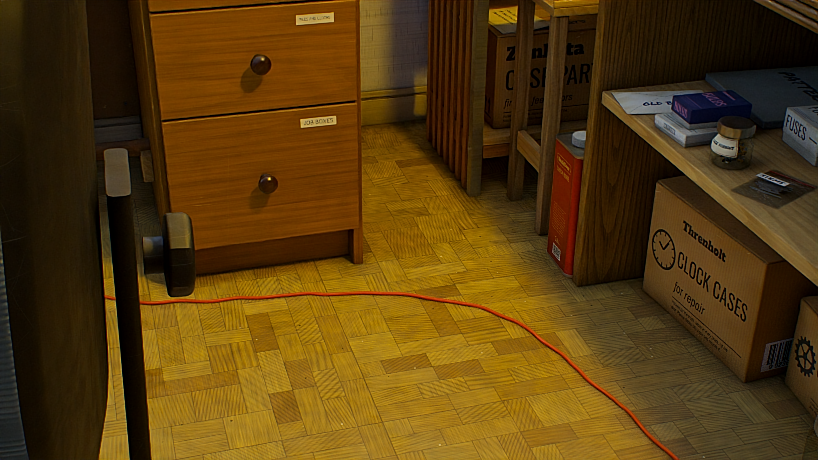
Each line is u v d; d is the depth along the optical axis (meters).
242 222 1.899
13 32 0.429
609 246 1.939
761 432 1.612
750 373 1.710
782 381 1.722
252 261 2.011
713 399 1.680
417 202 2.250
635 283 1.976
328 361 1.760
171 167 1.813
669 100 1.726
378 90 2.566
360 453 1.564
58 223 0.481
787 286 1.648
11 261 0.448
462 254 2.064
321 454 1.562
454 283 1.972
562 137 1.958
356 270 2.010
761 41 1.825
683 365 1.757
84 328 0.565
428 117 2.485
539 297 1.933
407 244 2.096
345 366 1.748
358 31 1.813
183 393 1.684
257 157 1.848
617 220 1.917
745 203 1.435
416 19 2.512
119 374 1.726
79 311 0.546
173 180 1.825
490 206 2.237
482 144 2.218
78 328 0.540
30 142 0.443
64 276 0.496
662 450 1.575
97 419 0.605
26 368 0.473
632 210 1.915
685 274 1.816
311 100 1.827
